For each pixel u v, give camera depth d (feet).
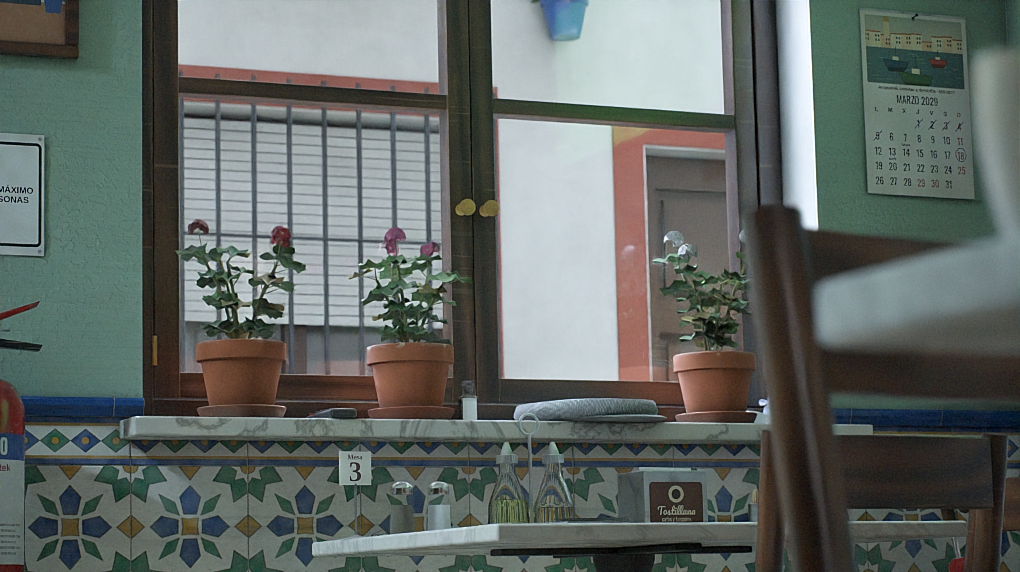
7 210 12.963
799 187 15.208
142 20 13.826
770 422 3.939
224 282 13.615
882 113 15.269
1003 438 9.530
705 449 14.474
